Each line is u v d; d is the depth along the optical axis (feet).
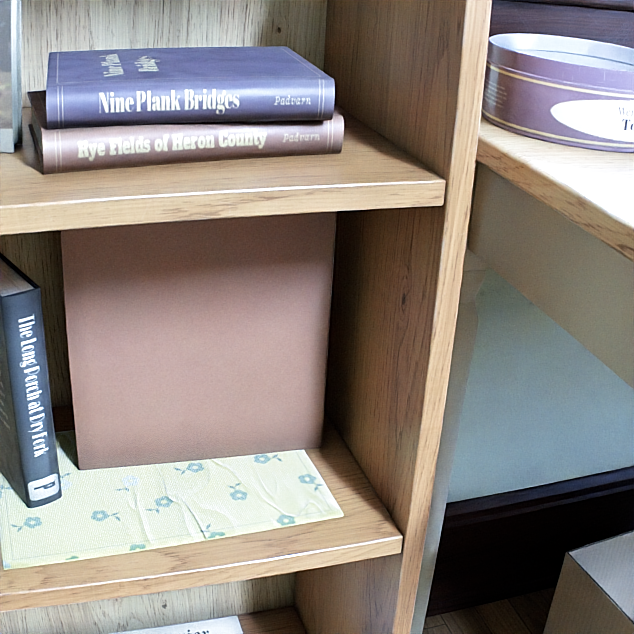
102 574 2.346
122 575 2.349
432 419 2.390
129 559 2.410
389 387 2.580
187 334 2.644
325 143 2.226
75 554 2.398
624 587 3.629
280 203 2.009
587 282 2.350
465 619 4.175
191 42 2.704
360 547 2.532
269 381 2.784
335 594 3.256
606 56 2.905
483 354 3.696
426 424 2.391
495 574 4.234
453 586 4.177
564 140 2.482
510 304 3.629
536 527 4.177
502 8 3.002
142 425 2.738
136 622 3.632
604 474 4.231
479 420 3.844
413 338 2.387
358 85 2.591
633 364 2.182
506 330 3.679
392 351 2.535
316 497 2.702
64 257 2.446
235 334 2.684
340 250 2.876
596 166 2.318
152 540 2.478
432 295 2.250
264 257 2.600
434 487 3.446
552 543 4.268
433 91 2.128
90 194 1.900
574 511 4.215
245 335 2.694
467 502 4.012
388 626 2.746
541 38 2.916
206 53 2.377
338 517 2.632
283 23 2.764
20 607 2.272
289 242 2.600
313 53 2.836
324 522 2.608
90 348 2.584
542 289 2.573
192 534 2.513
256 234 2.563
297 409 2.855
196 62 2.249
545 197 2.242
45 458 2.525
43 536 2.454
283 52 2.435
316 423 2.896
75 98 1.974
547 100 2.463
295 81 2.097
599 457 4.191
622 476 4.258
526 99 2.507
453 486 3.966
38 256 2.847
